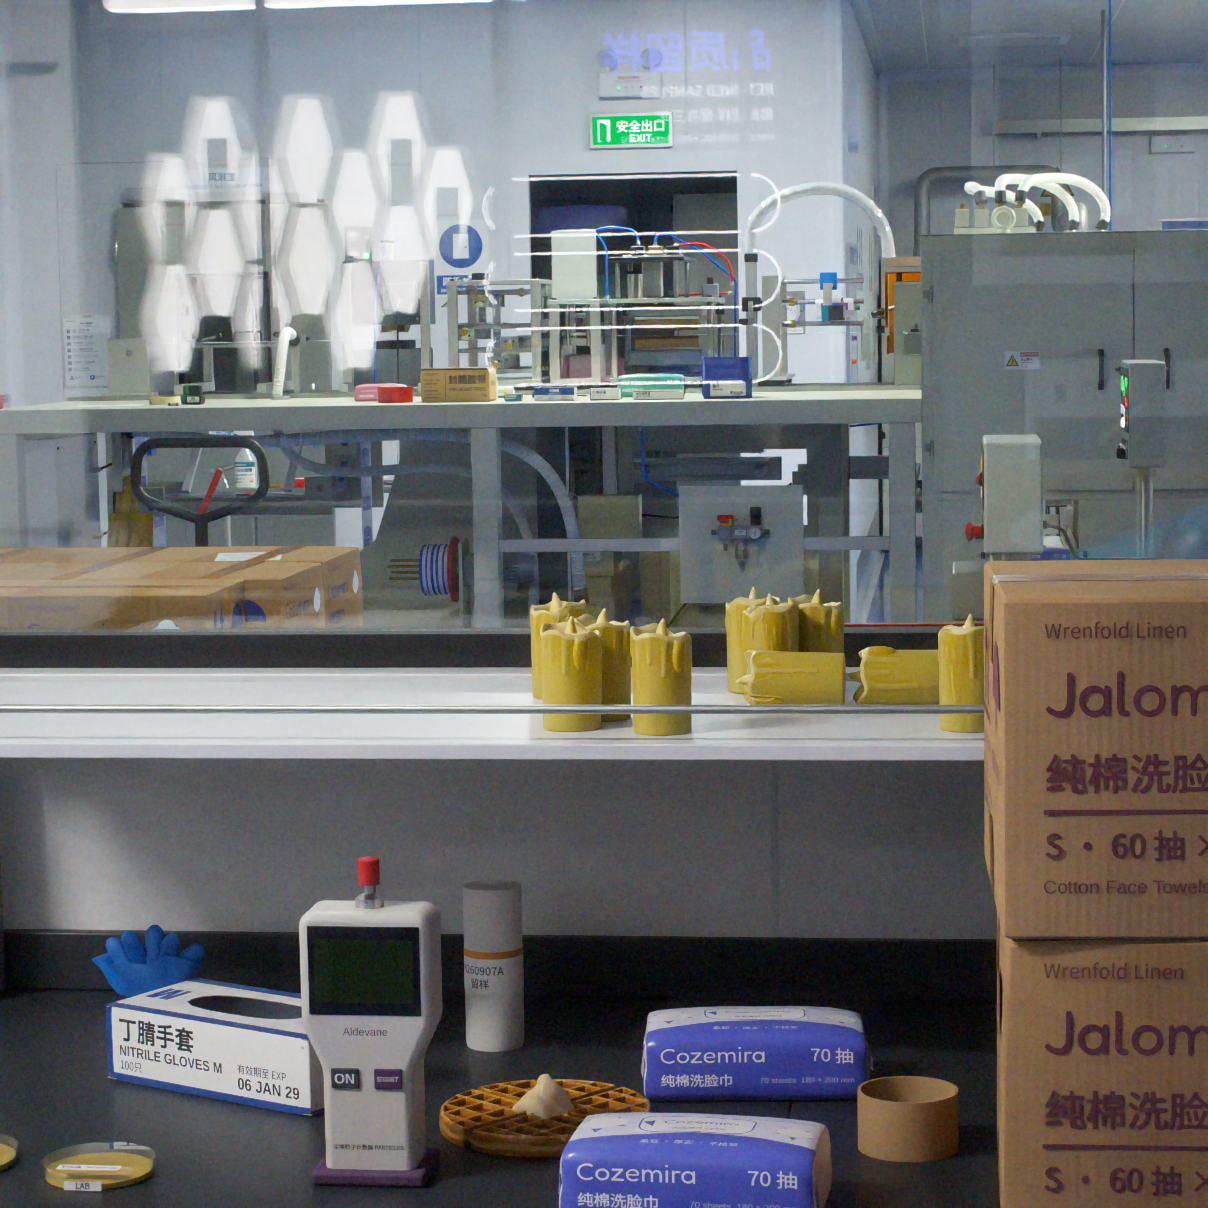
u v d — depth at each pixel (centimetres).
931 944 275.9
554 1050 260.9
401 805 282.7
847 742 235.6
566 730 243.9
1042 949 197.0
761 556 870.2
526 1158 227.7
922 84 1759.4
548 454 957.9
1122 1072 196.9
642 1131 212.7
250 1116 240.9
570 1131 230.5
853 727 243.9
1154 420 704.2
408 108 1228.2
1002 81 1753.3
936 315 852.3
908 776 276.2
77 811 286.9
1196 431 846.6
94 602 571.1
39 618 572.8
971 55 1659.7
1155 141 1740.1
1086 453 851.2
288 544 1250.4
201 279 1378.0
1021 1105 198.1
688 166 1215.9
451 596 909.5
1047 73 1749.3
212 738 243.7
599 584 1572.1
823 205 1211.0
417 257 1234.5
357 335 1241.4
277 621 600.3
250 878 285.4
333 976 220.0
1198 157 1743.8
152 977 267.5
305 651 287.0
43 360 1259.7
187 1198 218.7
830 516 926.5
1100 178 1752.3
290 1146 232.0
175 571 619.6
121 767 285.8
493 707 238.3
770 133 1210.5
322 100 1232.4
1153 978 196.0
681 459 975.7
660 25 1211.3
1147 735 194.0
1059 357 849.2
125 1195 219.6
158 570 624.6
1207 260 840.9
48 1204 217.6
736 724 246.8
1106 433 849.9
